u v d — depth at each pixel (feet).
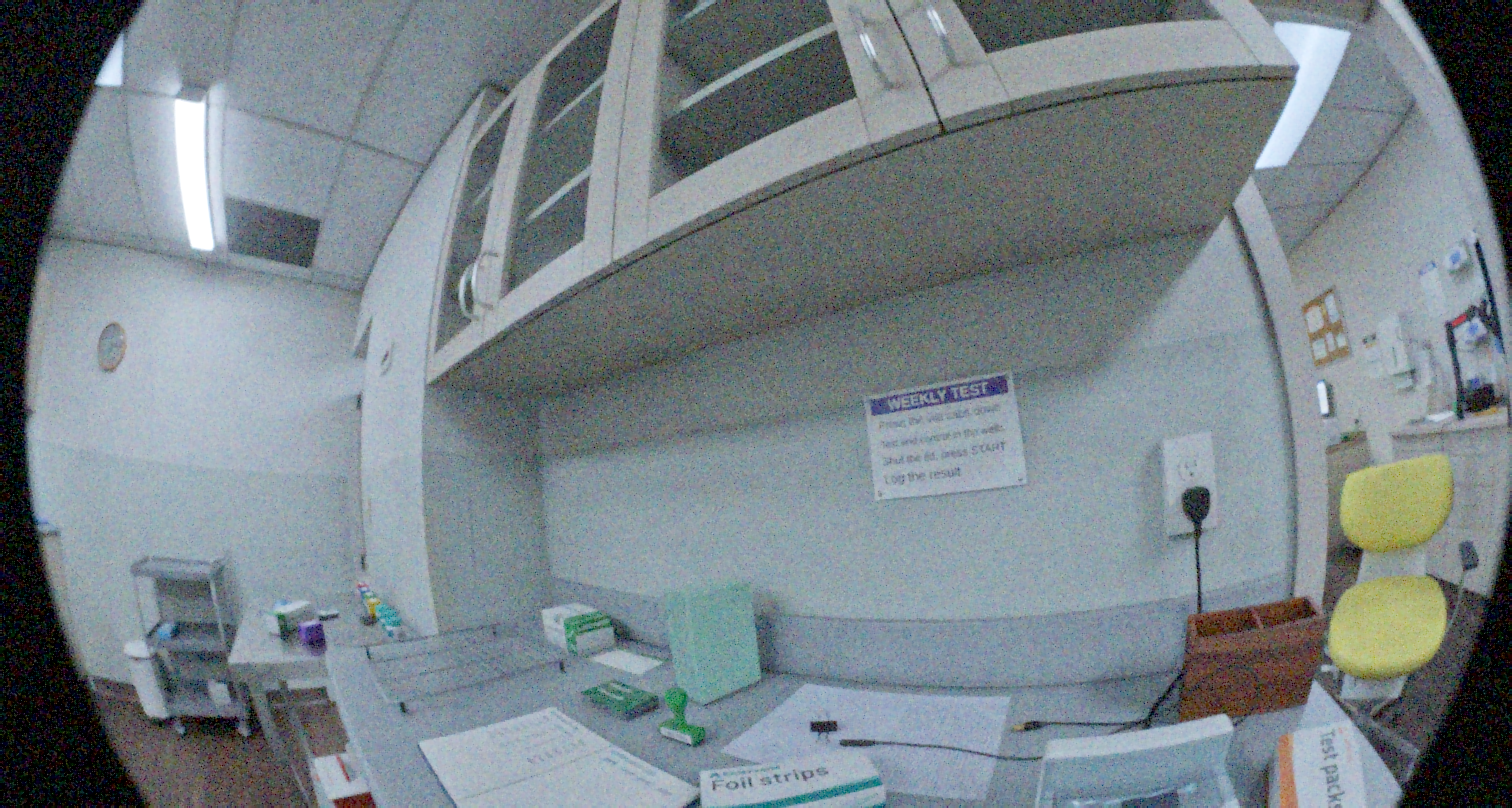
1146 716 0.972
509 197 2.178
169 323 2.711
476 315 2.173
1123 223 1.343
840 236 1.491
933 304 1.989
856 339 2.182
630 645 2.633
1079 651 1.414
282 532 4.599
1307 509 0.915
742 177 1.226
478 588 2.858
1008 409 1.762
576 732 1.442
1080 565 1.528
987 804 0.865
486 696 1.682
